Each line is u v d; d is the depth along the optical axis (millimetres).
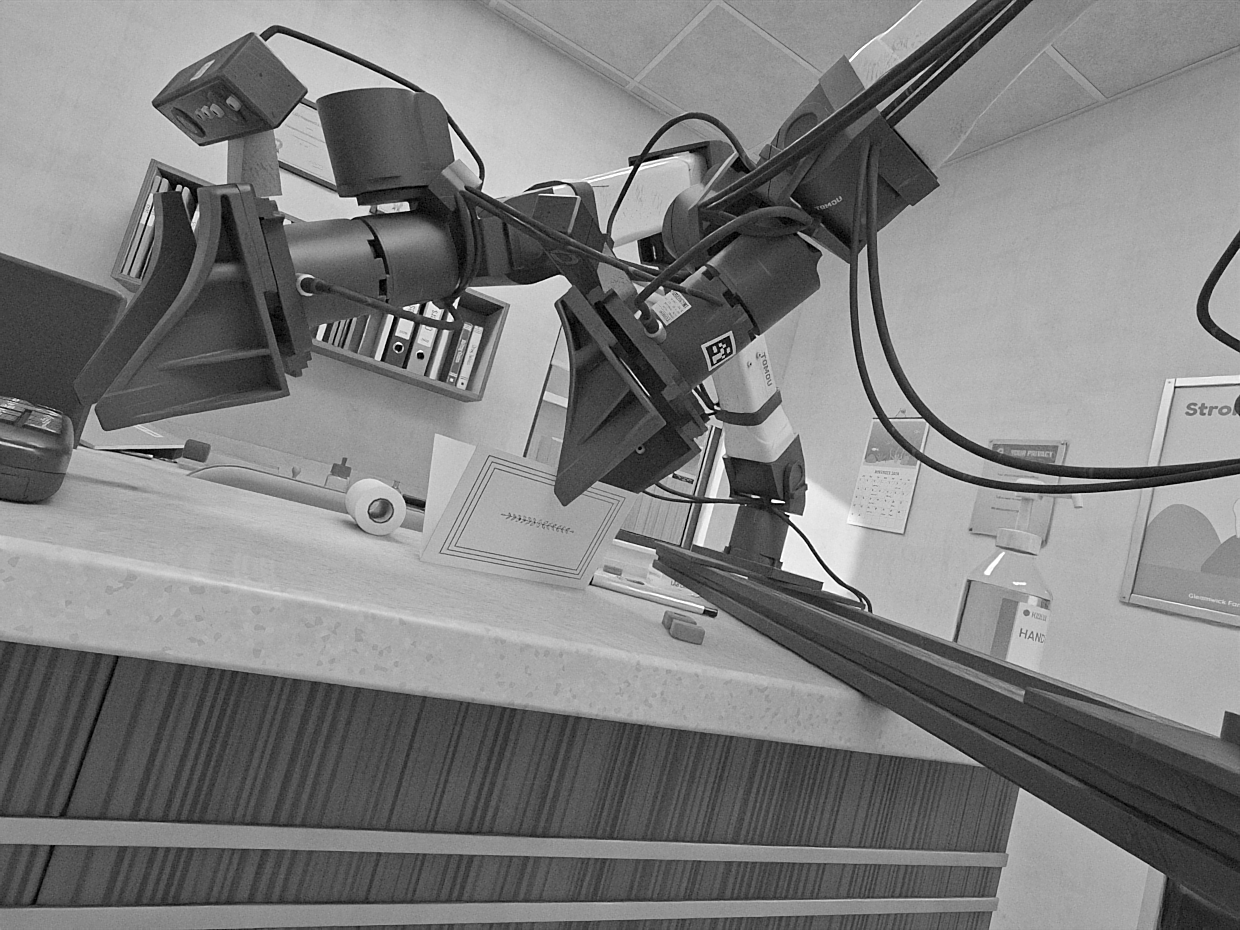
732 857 485
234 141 354
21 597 199
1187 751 175
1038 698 224
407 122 393
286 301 354
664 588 2800
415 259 408
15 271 493
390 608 248
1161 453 1787
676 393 390
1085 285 2104
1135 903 1580
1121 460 1873
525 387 2738
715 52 2491
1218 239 1817
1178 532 1706
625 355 411
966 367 2406
